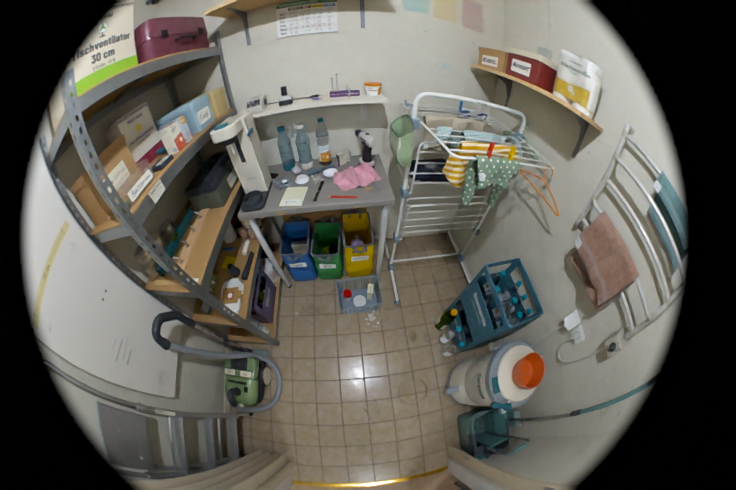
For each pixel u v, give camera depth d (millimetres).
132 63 189
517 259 925
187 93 738
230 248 1219
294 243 1611
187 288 578
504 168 551
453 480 563
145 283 614
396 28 656
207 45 512
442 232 1932
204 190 811
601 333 329
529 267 882
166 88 625
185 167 968
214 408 827
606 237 320
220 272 1127
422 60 795
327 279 1673
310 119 1047
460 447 747
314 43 706
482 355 881
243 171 908
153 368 483
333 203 967
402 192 1026
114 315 365
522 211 919
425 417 955
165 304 720
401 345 1307
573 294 548
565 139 509
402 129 853
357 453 817
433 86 914
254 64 736
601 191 373
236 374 986
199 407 704
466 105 991
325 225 1624
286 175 1150
